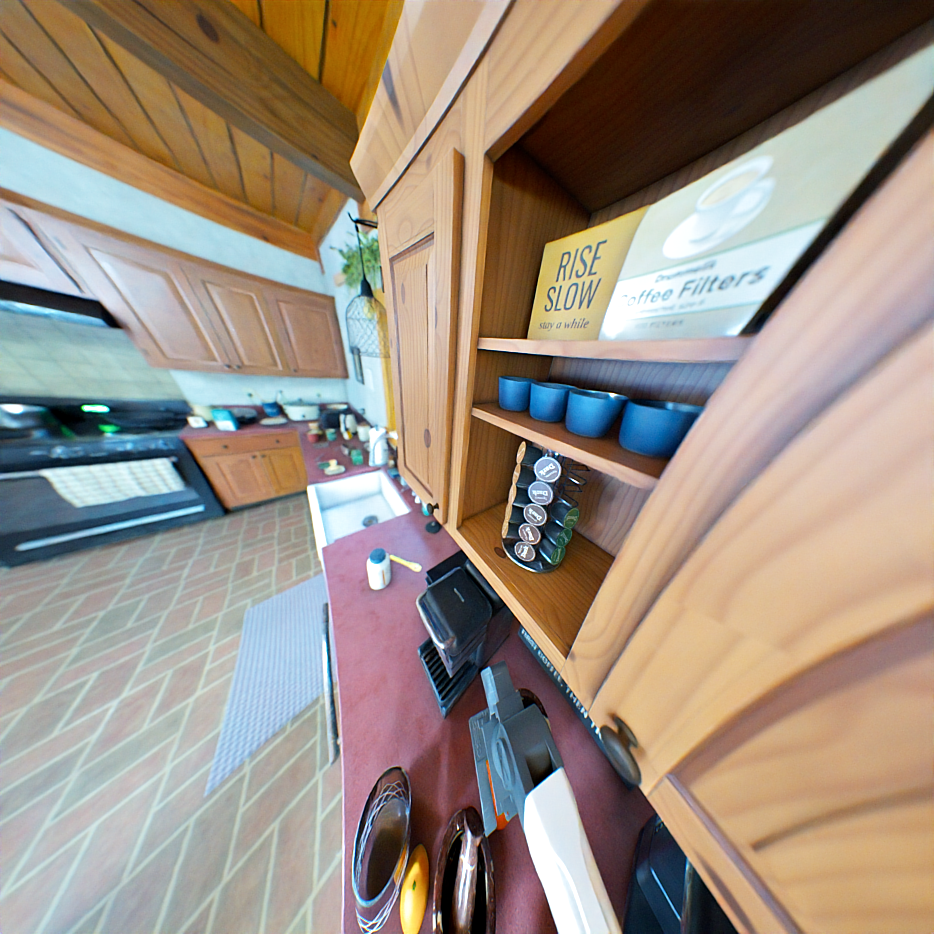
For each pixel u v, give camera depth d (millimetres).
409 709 678
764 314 234
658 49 279
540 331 410
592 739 678
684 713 248
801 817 215
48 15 1287
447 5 308
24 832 1180
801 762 205
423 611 586
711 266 240
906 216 146
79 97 1675
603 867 563
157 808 1164
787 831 223
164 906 1039
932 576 148
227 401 2549
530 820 325
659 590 250
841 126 202
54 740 1338
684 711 247
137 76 1375
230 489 2370
